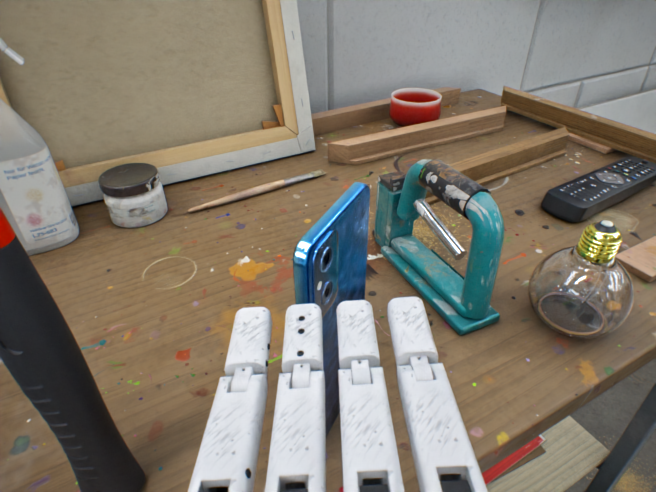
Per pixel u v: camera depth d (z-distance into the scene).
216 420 0.131
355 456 0.117
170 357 0.353
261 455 0.287
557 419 0.325
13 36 0.478
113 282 0.430
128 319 0.388
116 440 0.242
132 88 0.546
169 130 0.581
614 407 1.216
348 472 0.114
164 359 0.352
